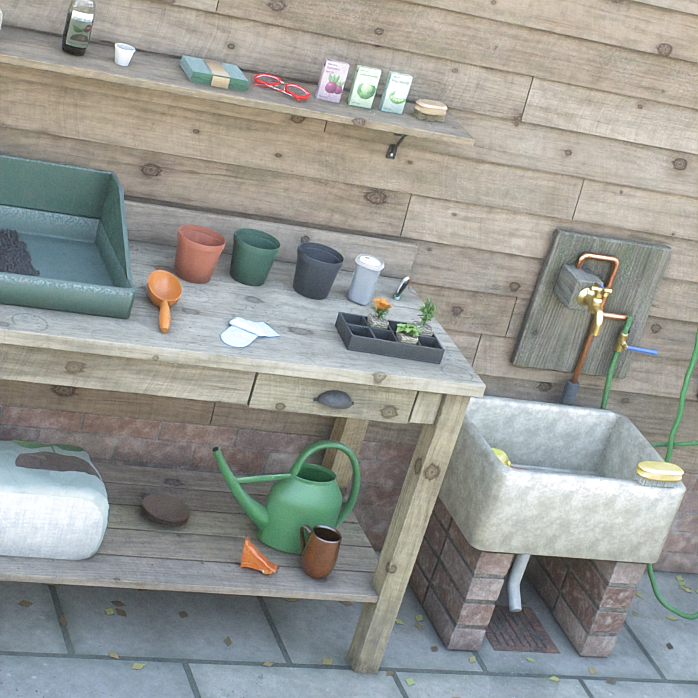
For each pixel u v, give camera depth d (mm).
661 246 5226
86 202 4471
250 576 4630
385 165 4831
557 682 5072
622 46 4889
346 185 4826
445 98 4791
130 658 4583
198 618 4830
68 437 4895
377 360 4433
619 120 5001
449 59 4751
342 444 4762
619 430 5350
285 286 4676
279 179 4752
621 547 5057
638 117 5018
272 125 4674
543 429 5295
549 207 5059
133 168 4600
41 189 4417
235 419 5051
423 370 4461
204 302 4437
